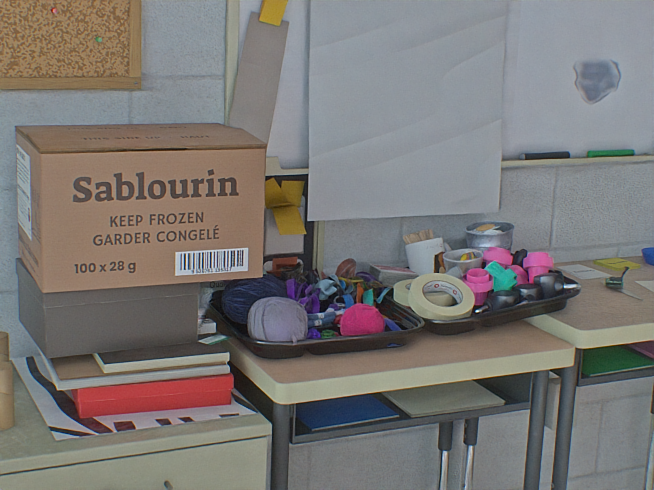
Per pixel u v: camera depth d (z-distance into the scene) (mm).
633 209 2694
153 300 1916
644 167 2679
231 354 2048
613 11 2521
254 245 1945
